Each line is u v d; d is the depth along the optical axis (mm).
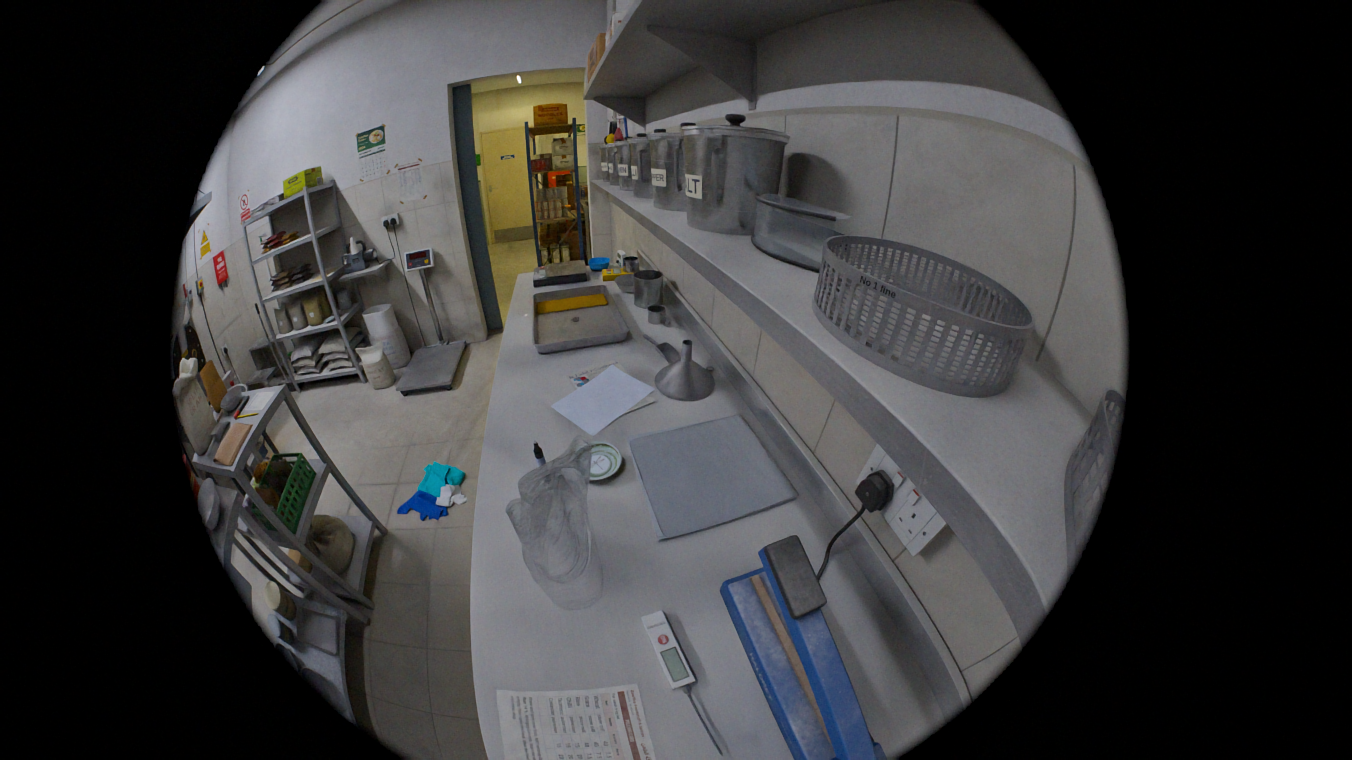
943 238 289
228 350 1514
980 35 116
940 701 162
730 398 818
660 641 354
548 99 5536
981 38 118
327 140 1564
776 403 704
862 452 462
